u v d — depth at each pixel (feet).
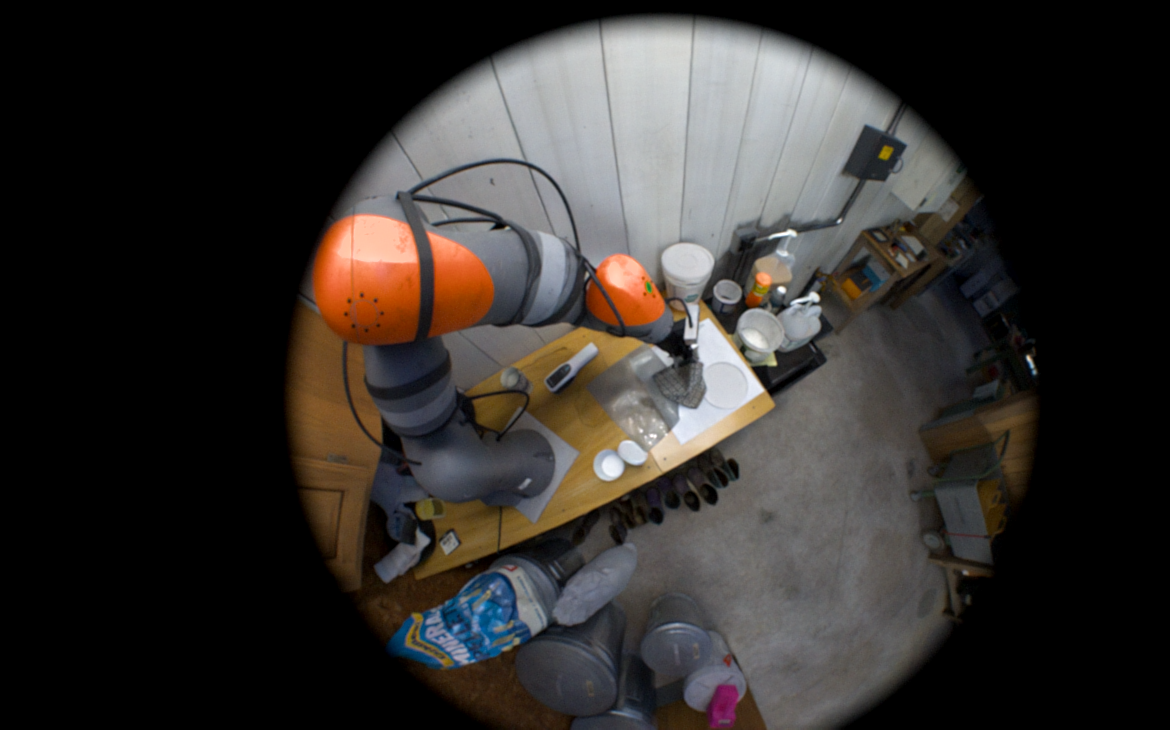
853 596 4.149
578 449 2.584
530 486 2.186
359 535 0.927
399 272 0.385
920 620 3.502
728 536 4.841
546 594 2.867
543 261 0.842
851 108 1.257
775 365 3.200
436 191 0.914
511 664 2.286
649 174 1.644
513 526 2.295
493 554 3.807
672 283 2.515
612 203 1.763
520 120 0.842
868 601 4.041
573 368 2.670
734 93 1.104
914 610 3.682
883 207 3.407
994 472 2.917
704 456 5.272
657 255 2.608
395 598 1.456
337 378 0.935
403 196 0.394
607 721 1.875
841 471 5.220
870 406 5.741
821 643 3.778
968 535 2.769
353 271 0.284
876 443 5.411
